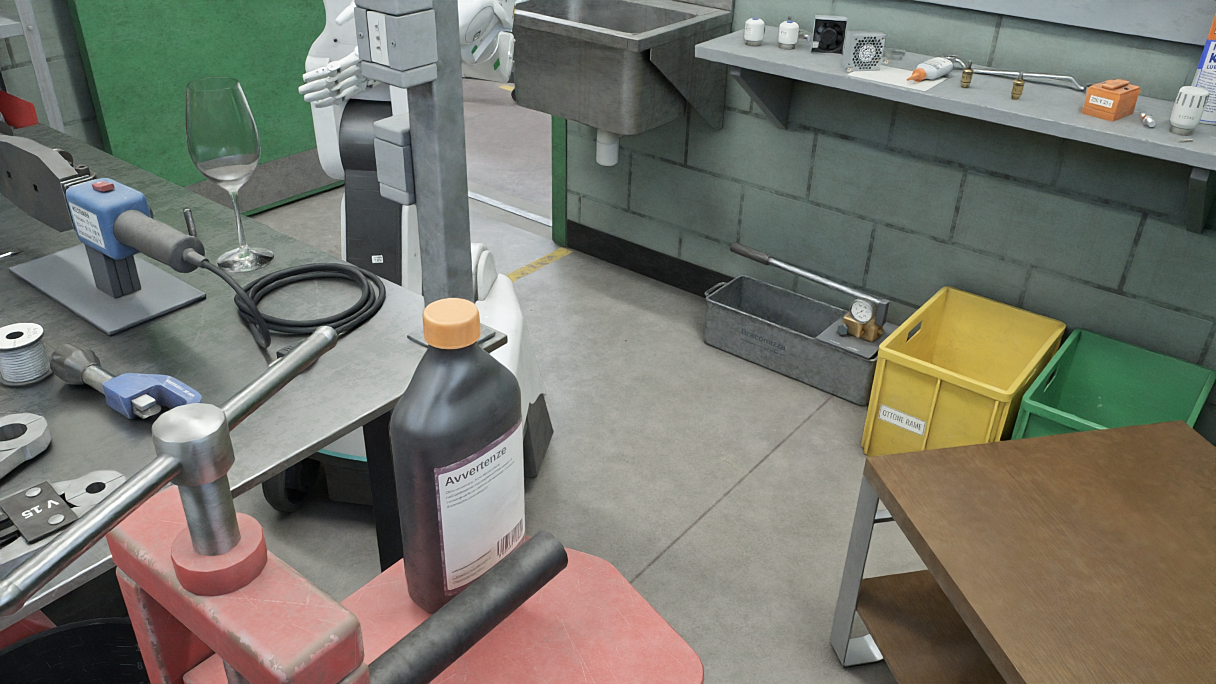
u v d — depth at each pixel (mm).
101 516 389
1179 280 2141
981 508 1504
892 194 2485
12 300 1146
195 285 1189
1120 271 2211
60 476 874
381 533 1229
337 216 3468
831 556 2040
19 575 359
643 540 2069
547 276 3107
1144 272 2180
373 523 2095
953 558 1408
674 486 2224
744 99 2648
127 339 1077
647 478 2247
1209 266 2093
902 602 1713
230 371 1027
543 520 2115
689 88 2525
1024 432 2055
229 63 3178
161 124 3075
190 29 3041
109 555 790
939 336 2517
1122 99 1876
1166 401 2223
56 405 967
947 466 1593
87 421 946
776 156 2655
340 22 1222
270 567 475
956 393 2123
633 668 704
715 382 2600
